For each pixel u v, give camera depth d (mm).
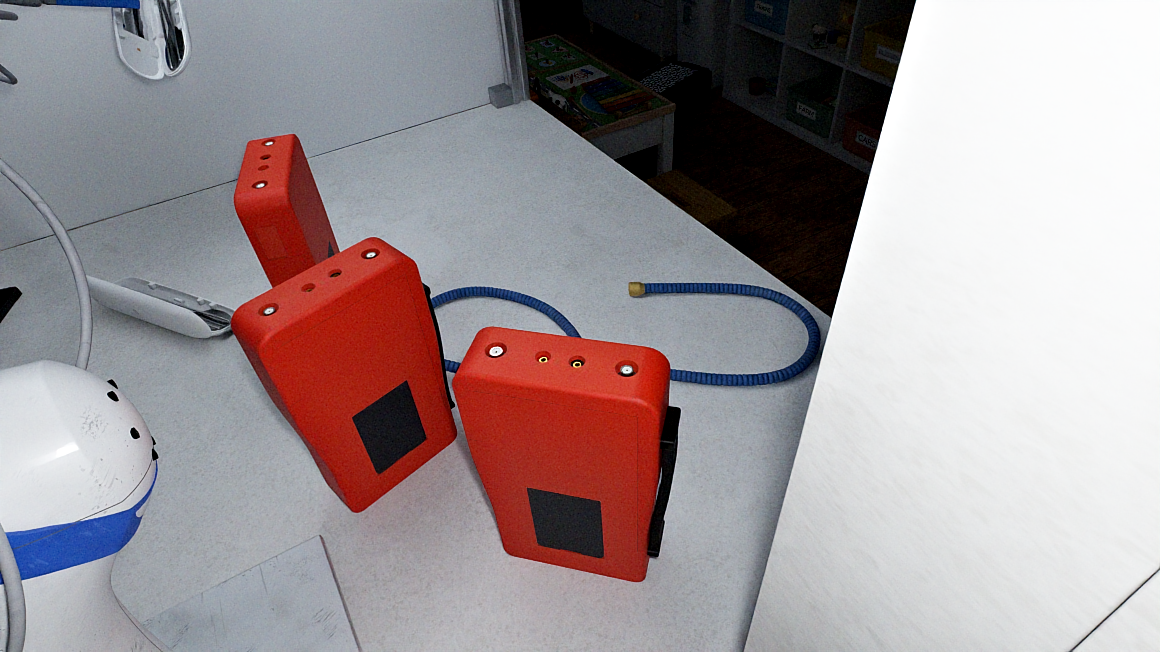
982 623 207
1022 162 143
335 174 1259
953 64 148
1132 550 154
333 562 672
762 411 778
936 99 155
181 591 659
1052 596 180
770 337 867
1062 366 152
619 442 493
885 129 170
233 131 1218
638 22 3704
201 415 830
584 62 2729
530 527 613
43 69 1031
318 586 637
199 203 1212
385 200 1178
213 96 1170
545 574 648
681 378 811
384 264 592
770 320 890
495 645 602
